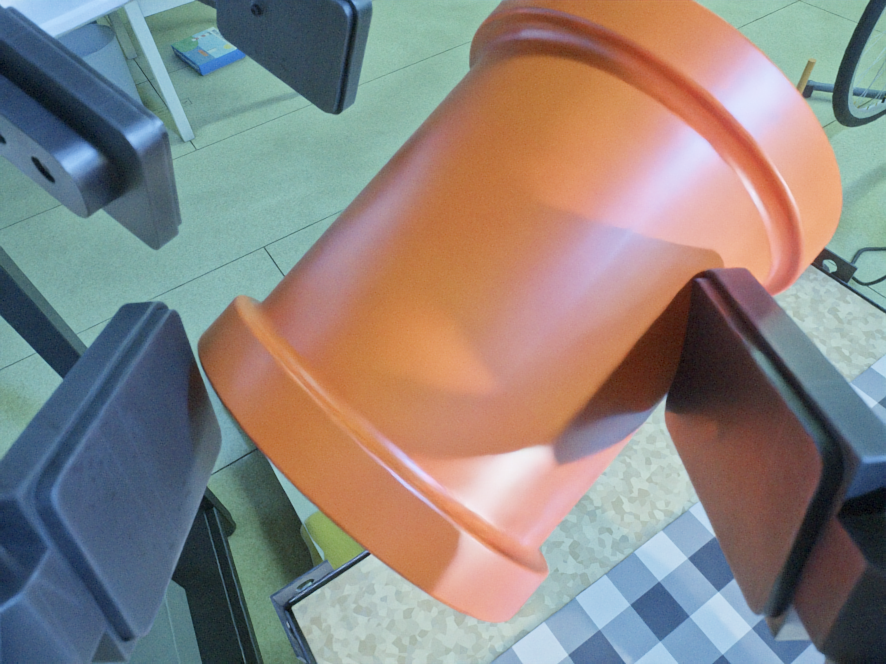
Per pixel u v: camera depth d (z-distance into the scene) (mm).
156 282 1704
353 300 88
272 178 1965
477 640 315
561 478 91
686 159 85
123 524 75
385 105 2187
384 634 320
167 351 89
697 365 89
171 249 1786
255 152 2062
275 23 138
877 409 379
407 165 98
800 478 63
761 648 302
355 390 84
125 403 77
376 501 78
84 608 69
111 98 96
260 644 1100
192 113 2248
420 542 79
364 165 1973
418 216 90
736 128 82
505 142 89
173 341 91
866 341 413
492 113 92
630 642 309
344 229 98
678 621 313
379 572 340
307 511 1159
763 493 71
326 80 141
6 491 60
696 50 82
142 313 88
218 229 1827
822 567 63
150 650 874
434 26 2540
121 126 94
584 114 86
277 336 92
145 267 1745
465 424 83
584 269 84
